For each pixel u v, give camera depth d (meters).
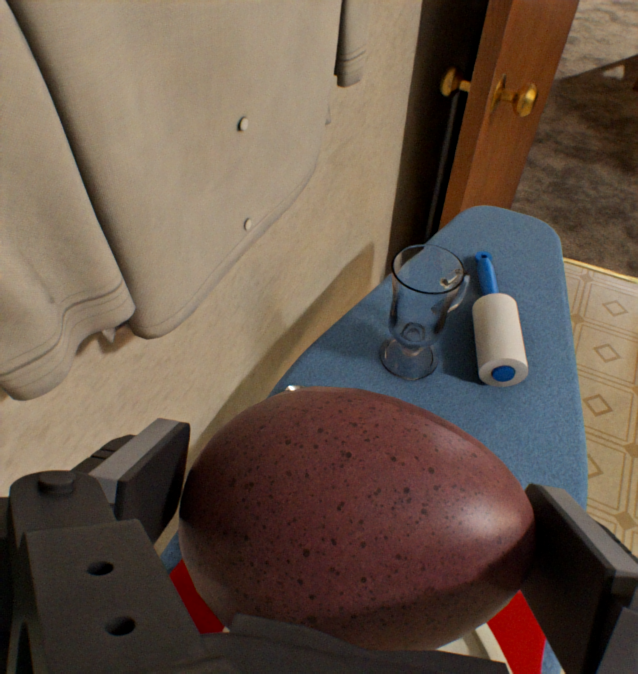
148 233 0.341
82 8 0.242
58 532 0.060
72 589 0.051
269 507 0.099
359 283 1.113
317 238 0.797
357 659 0.057
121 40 0.277
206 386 0.630
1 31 0.215
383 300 0.731
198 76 0.349
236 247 0.476
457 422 0.607
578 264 2.076
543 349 0.680
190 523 0.111
